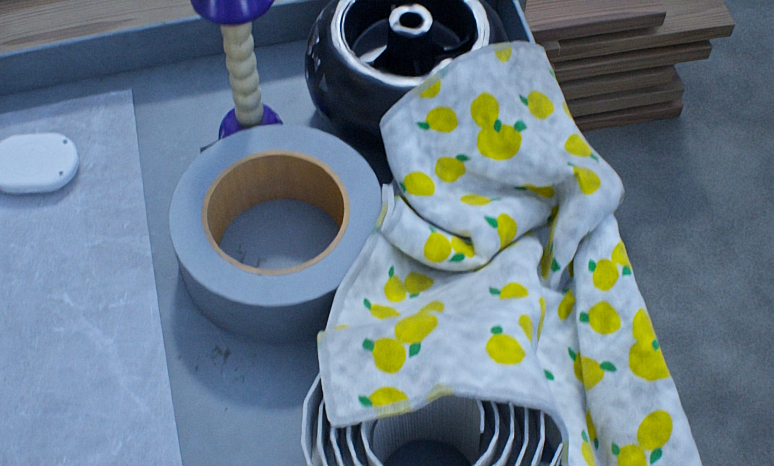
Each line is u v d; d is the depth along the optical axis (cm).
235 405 57.8
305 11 68.6
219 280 56.3
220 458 56.2
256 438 56.8
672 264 155.8
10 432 56.2
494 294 54.7
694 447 52.5
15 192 63.5
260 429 57.1
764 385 146.0
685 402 144.6
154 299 60.6
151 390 57.8
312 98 63.5
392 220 57.1
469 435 52.8
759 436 142.0
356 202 58.9
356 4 63.1
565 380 57.5
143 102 68.2
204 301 58.3
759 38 179.2
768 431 142.4
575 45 147.9
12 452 55.6
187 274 57.3
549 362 58.0
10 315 59.9
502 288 54.8
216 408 57.6
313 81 62.4
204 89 68.8
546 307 59.1
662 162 165.1
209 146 60.9
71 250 62.2
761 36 179.5
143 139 66.7
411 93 59.1
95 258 61.9
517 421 50.6
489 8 63.2
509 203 60.3
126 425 56.7
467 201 60.9
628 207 160.7
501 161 60.6
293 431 57.1
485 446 49.7
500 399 46.5
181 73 69.5
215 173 59.7
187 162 65.9
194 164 60.0
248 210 64.1
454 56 64.7
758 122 169.7
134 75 69.4
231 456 56.3
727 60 176.4
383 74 60.0
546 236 62.3
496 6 72.4
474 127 60.6
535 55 63.9
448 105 59.7
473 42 61.5
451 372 47.0
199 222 58.1
